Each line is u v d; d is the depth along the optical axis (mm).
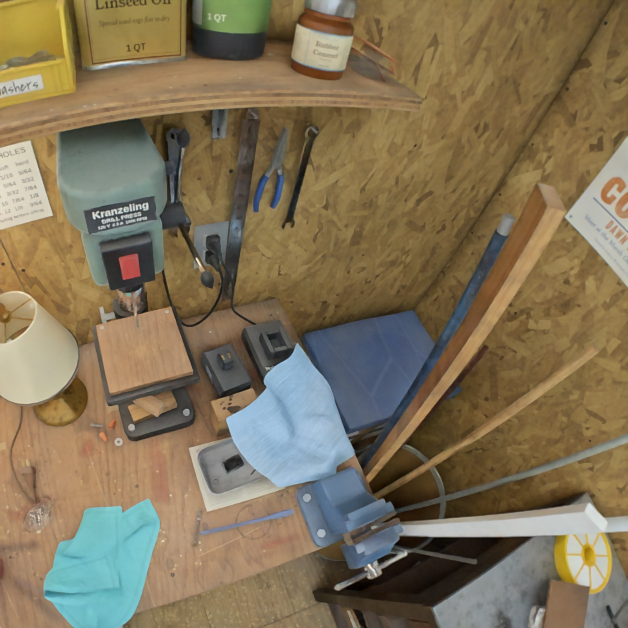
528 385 902
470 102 566
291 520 707
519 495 991
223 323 920
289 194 682
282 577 1446
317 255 874
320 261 898
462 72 503
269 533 694
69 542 652
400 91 346
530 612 606
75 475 725
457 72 502
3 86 260
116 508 699
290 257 851
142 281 428
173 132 488
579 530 273
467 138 649
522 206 772
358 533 640
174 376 612
